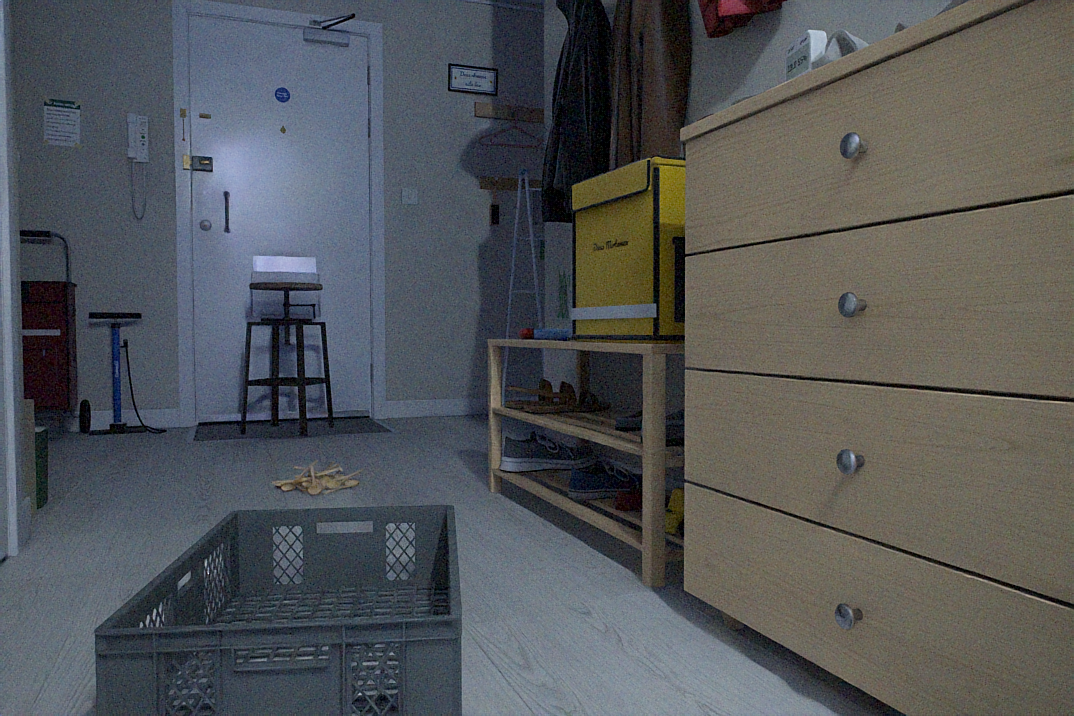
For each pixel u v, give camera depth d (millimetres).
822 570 1007
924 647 862
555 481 2167
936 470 843
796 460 1050
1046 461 730
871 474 928
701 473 1260
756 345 1125
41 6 3725
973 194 797
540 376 4671
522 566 1628
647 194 1509
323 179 4205
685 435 1303
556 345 1893
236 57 4035
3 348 1688
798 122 1036
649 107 1894
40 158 3744
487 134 4455
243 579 1462
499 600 1424
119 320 3883
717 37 1787
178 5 3915
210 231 4018
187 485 2492
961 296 811
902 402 884
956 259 816
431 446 3313
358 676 1094
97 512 2124
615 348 1608
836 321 978
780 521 1082
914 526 872
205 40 3982
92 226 3829
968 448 807
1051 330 724
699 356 1261
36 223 3747
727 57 1815
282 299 4151
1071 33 703
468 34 4451
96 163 3826
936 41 835
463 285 4489
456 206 4459
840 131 966
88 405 3789
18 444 1737
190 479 2592
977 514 798
